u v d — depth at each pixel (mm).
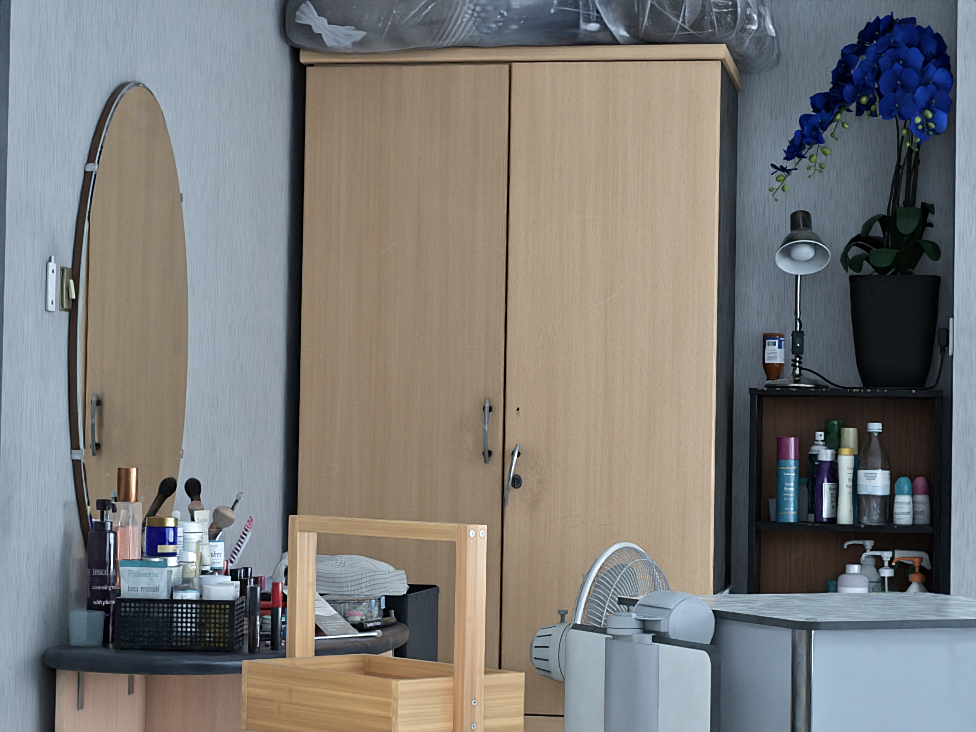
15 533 3857
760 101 5814
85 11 4148
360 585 4813
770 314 5795
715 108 5311
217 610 3937
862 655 2671
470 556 2626
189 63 4735
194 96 4770
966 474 5388
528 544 5350
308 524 2828
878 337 5535
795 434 5755
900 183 5603
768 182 5805
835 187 5778
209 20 4864
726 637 2794
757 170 5811
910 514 5511
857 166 5771
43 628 3986
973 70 5413
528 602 5346
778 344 5708
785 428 5760
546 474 5348
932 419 5703
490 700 2667
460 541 2631
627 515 5315
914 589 5511
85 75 4152
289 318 5505
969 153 5409
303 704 2702
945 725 2715
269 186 5323
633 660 2746
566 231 5357
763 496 5763
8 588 3831
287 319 5488
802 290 5784
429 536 2669
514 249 5376
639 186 5333
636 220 5332
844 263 5581
